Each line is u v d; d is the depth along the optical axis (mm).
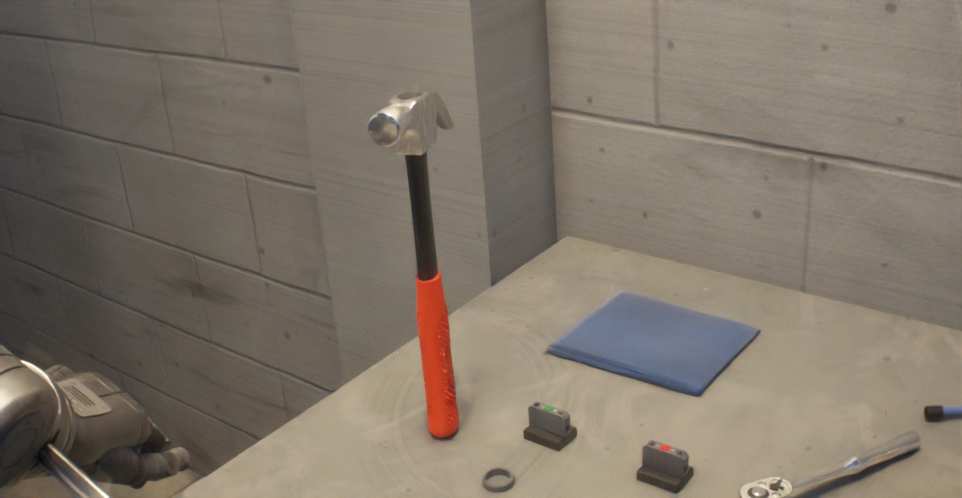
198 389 2234
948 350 1051
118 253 2231
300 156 1728
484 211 1313
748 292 1202
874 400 985
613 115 1323
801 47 1132
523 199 1372
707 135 1250
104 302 2359
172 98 1892
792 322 1132
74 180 2238
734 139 1229
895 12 1050
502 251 1358
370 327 1539
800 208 1209
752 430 962
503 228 1349
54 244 2415
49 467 518
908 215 1126
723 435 959
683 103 1254
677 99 1257
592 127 1350
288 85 1680
